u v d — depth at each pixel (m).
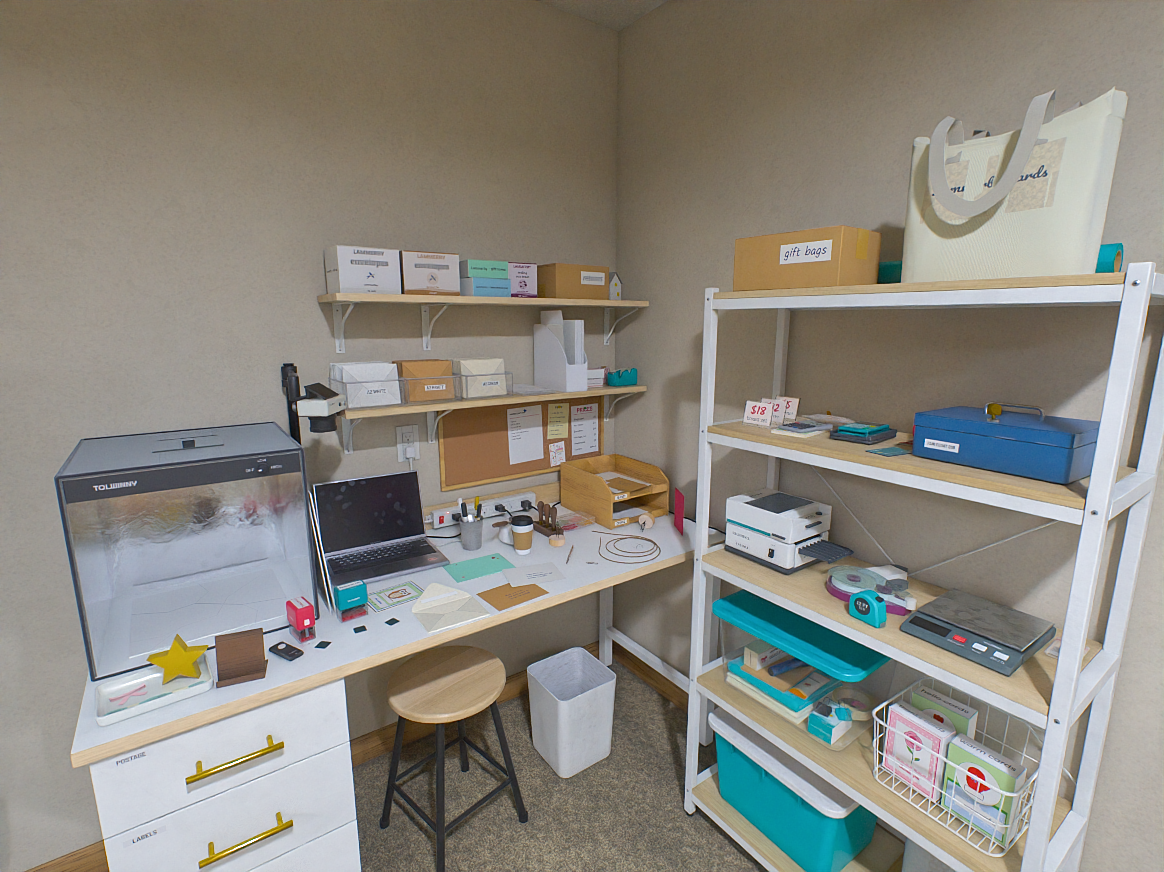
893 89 1.315
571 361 1.907
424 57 1.664
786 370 1.627
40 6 1.203
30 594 1.341
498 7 1.767
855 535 1.513
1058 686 0.907
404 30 1.621
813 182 1.498
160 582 1.449
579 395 1.901
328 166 1.563
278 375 1.571
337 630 1.262
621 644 2.274
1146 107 0.989
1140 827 1.103
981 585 1.282
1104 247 0.976
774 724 1.402
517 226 1.919
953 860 1.072
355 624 1.287
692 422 1.948
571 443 2.179
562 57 1.918
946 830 1.111
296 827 1.150
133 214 1.342
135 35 1.296
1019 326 1.171
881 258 1.379
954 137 1.002
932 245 1.034
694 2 1.745
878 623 1.155
